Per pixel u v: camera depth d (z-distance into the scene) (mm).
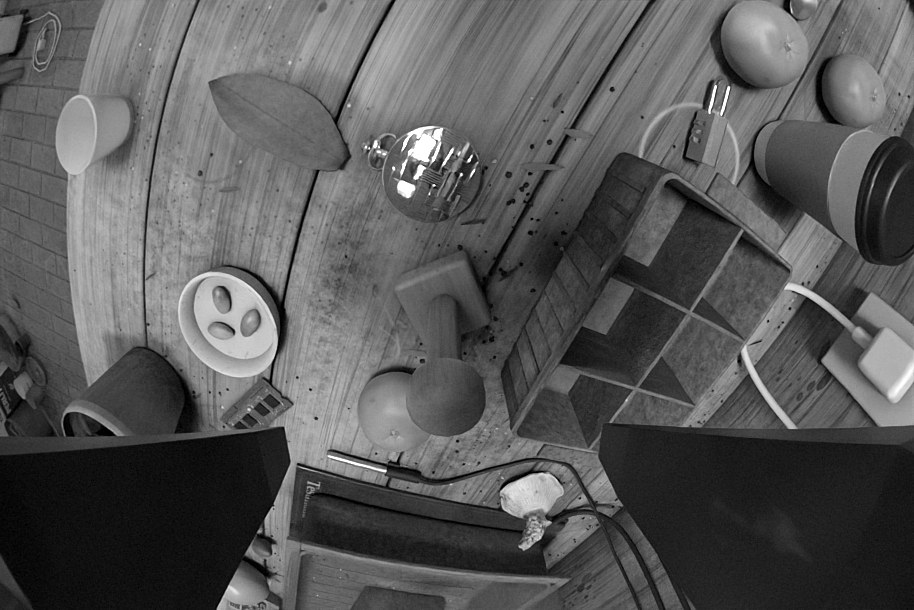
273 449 79
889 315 192
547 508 332
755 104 175
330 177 171
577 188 198
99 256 150
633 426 87
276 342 200
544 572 353
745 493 53
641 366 213
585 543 433
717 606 55
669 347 268
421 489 324
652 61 159
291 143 151
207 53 112
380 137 158
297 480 292
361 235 193
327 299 210
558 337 197
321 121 151
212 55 114
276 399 242
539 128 176
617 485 90
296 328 217
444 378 139
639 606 310
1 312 661
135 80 102
